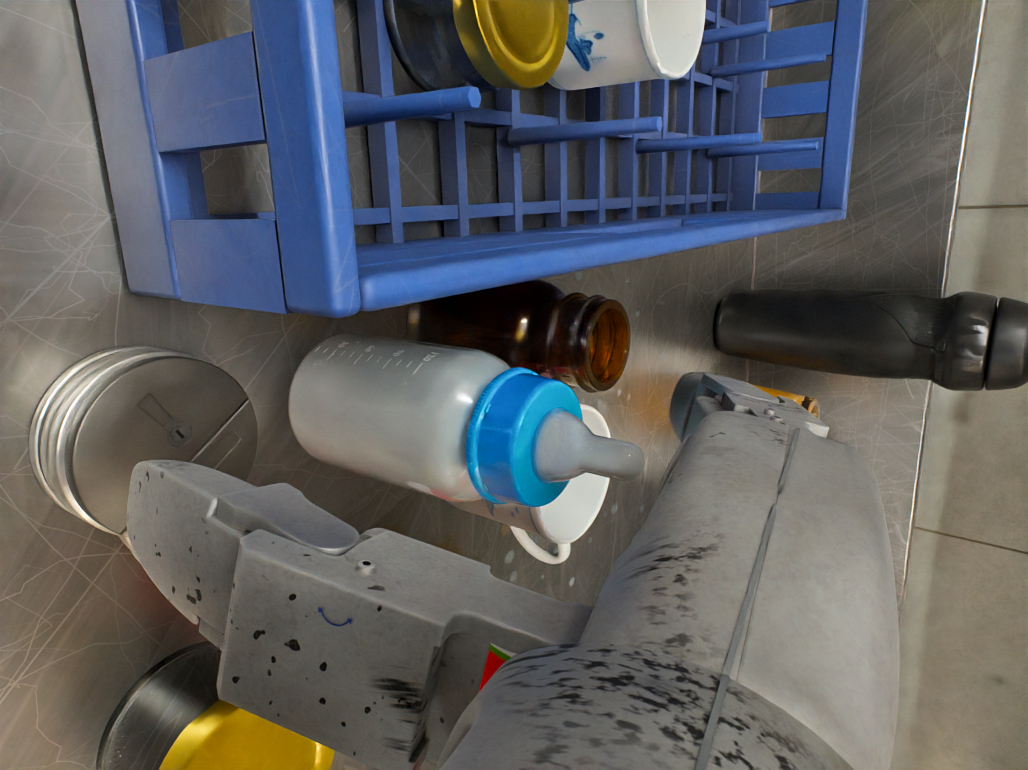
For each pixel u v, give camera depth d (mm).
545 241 260
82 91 194
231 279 176
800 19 603
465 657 102
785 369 678
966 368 493
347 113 220
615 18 301
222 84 160
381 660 99
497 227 349
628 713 59
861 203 606
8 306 187
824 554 91
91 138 198
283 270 161
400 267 176
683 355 566
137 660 229
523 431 205
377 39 258
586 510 337
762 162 554
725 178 560
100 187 201
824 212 483
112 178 199
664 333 530
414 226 303
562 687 64
